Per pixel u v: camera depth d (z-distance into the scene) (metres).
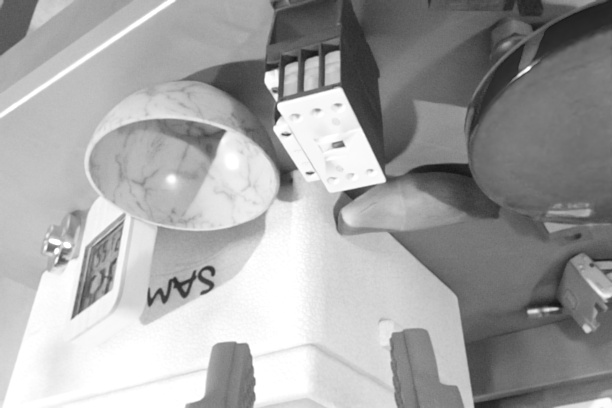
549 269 0.689
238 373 0.184
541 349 0.786
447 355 0.654
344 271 0.530
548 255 0.666
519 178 0.430
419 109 0.497
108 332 0.518
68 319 0.548
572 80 0.361
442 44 0.444
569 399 0.713
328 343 0.474
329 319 0.486
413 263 0.658
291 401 0.459
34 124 0.522
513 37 0.401
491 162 0.423
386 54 0.453
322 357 0.462
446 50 0.449
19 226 0.646
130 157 0.504
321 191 0.544
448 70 0.464
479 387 0.811
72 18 0.610
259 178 0.503
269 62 0.381
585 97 0.366
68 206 0.615
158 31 0.441
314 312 0.478
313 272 0.497
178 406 0.500
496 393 0.795
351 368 0.493
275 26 0.406
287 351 0.466
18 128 0.526
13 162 0.562
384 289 0.582
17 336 1.593
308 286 0.490
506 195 0.453
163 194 0.522
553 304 0.745
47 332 0.650
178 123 0.511
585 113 0.374
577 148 0.395
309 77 0.371
